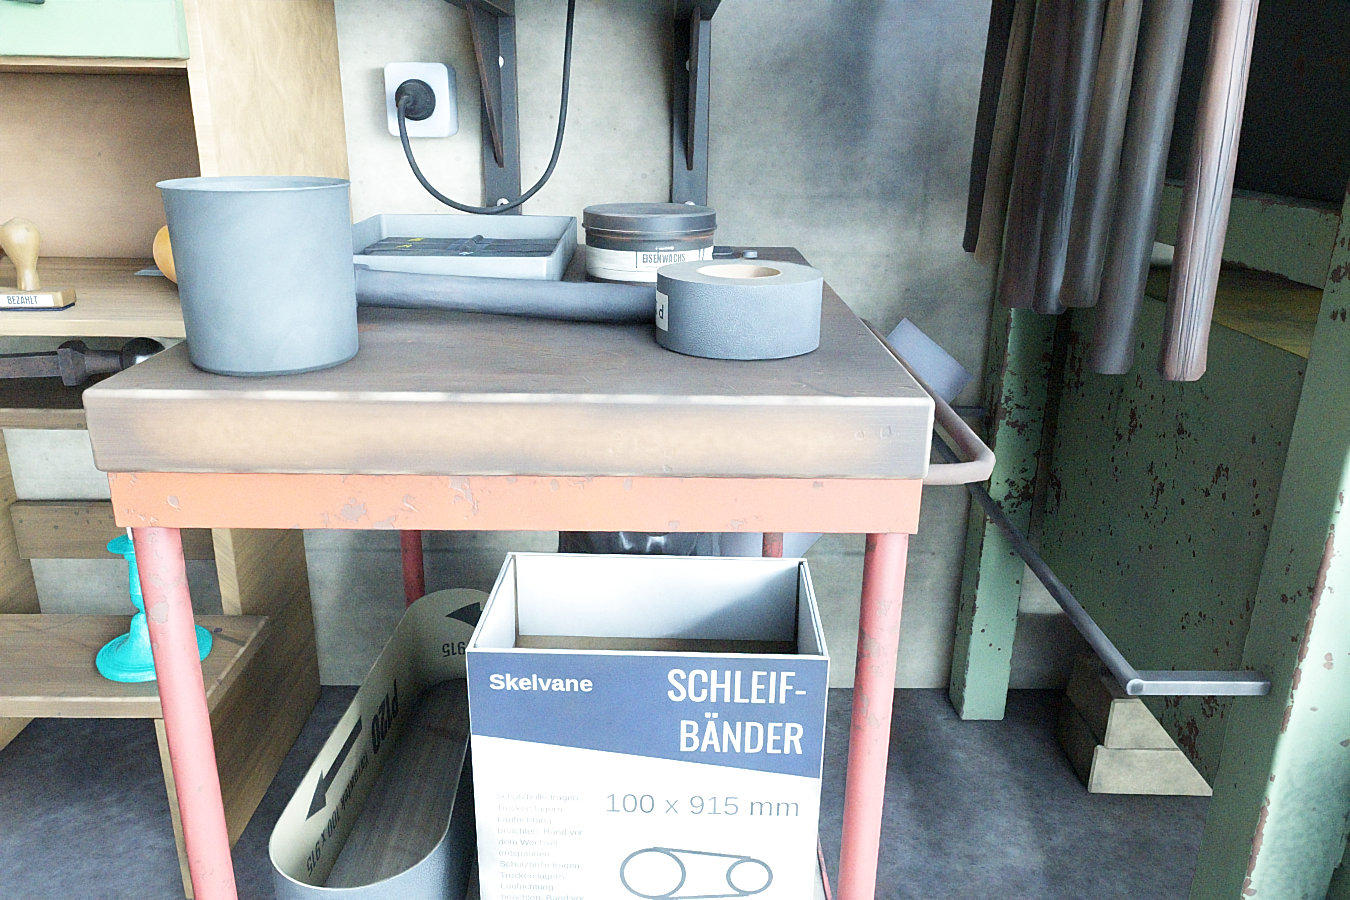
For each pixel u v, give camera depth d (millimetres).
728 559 678
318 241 501
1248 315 852
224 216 477
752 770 582
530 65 1111
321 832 752
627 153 1143
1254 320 832
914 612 1338
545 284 629
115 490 499
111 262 1131
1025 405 1166
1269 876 664
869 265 1189
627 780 586
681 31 1092
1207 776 829
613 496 504
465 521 507
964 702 1294
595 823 596
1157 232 812
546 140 1137
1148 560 932
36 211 1144
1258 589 655
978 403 1246
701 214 751
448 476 500
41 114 1111
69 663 976
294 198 486
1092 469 1055
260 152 891
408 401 483
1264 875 663
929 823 1116
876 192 1162
